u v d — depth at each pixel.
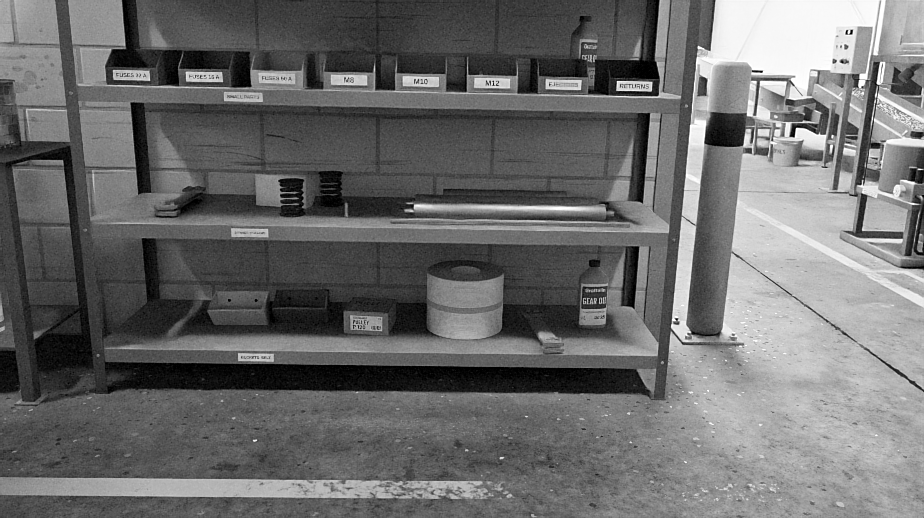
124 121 2.764
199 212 2.510
